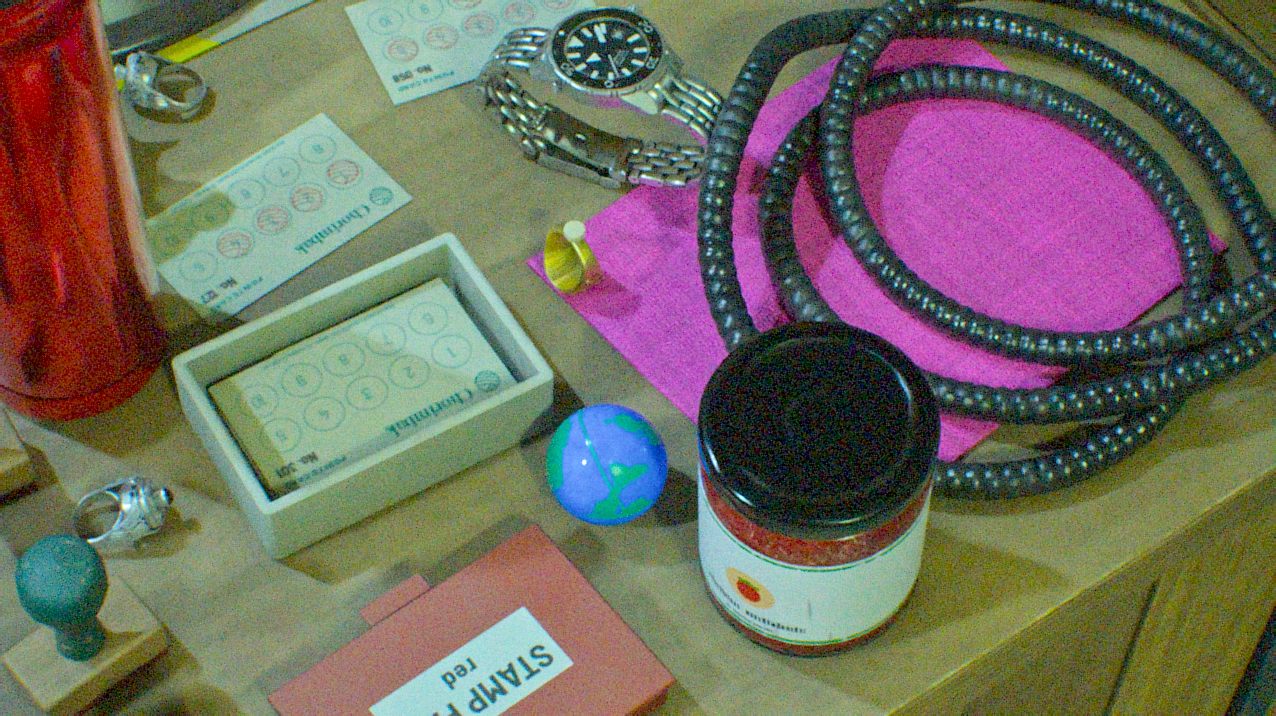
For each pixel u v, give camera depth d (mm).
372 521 829
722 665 801
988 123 936
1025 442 855
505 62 884
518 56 883
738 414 748
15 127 725
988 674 820
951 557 827
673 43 958
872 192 915
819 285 889
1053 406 841
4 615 804
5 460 816
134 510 809
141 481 814
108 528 825
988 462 835
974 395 846
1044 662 934
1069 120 927
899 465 737
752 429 745
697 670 800
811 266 894
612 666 782
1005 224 908
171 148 922
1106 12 962
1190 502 842
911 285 874
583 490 804
